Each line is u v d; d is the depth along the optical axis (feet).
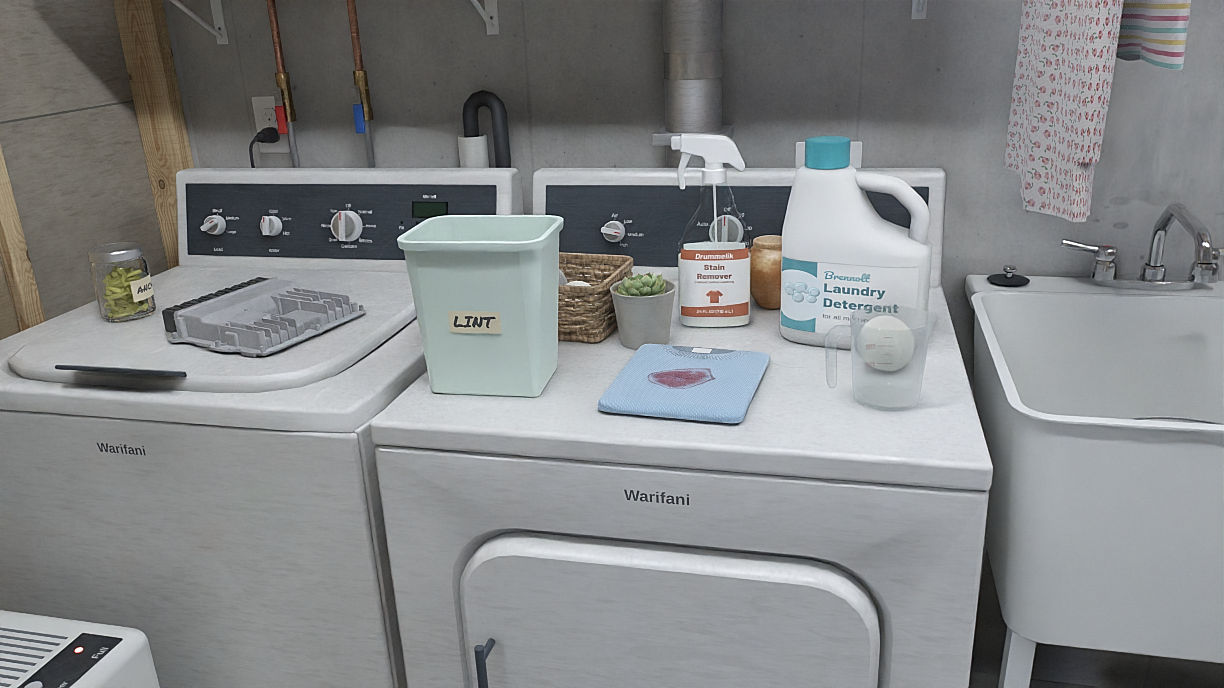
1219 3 4.884
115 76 6.308
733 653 3.531
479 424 3.585
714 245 4.541
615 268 4.751
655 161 5.871
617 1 5.601
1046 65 3.999
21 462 4.264
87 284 6.150
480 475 3.612
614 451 3.435
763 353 4.005
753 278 4.624
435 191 5.535
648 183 5.236
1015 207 5.458
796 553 3.398
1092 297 5.160
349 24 6.046
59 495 4.277
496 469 3.585
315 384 4.035
